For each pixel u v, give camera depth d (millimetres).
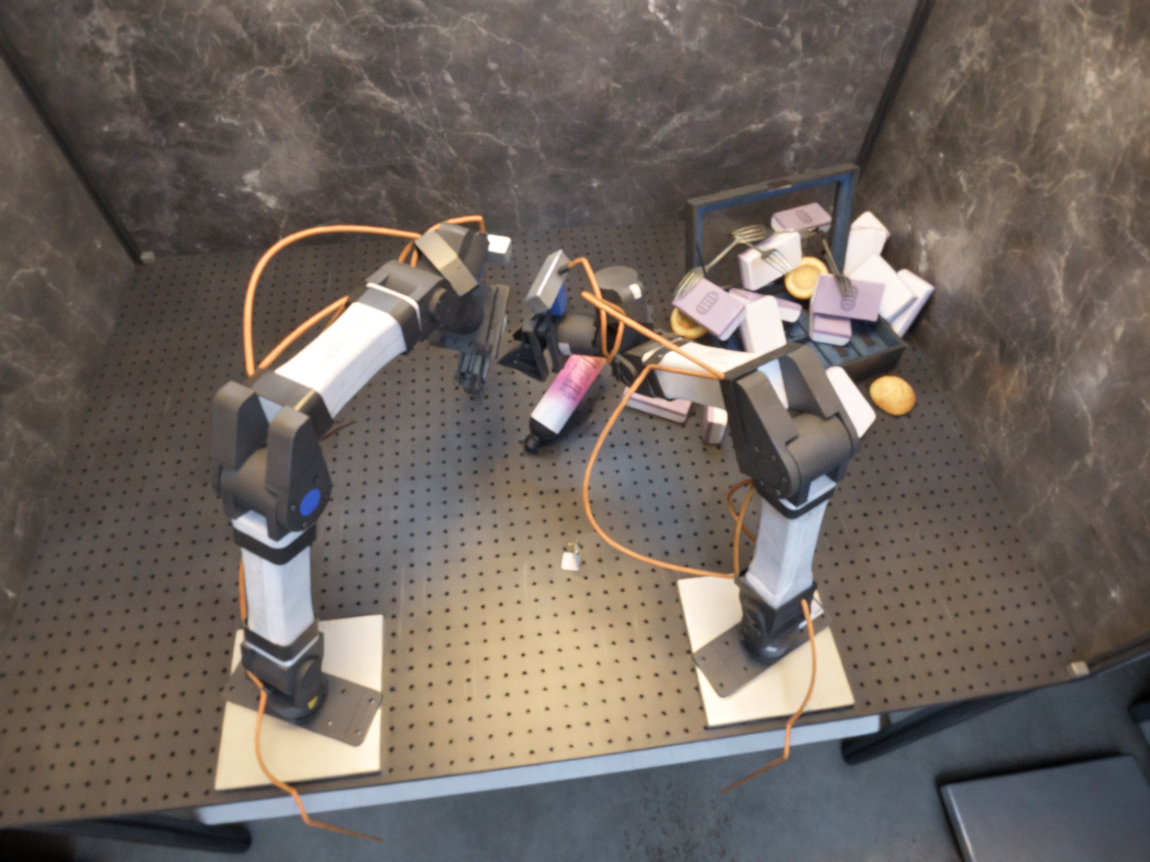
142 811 792
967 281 1110
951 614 964
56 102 1071
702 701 877
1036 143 933
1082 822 1479
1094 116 835
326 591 959
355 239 1382
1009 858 1437
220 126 1147
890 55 1200
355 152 1223
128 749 831
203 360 1197
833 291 1162
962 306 1128
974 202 1073
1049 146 911
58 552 979
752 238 1129
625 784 1586
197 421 1121
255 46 1049
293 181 1254
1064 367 926
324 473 628
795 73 1208
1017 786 1521
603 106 1215
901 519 1051
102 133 1125
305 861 1475
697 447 1118
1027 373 997
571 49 1122
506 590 968
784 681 887
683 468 1094
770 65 1190
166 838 1156
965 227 1101
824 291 1163
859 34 1161
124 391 1153
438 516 1033
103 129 1119
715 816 1551
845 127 1314
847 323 1187
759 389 618
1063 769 1543
